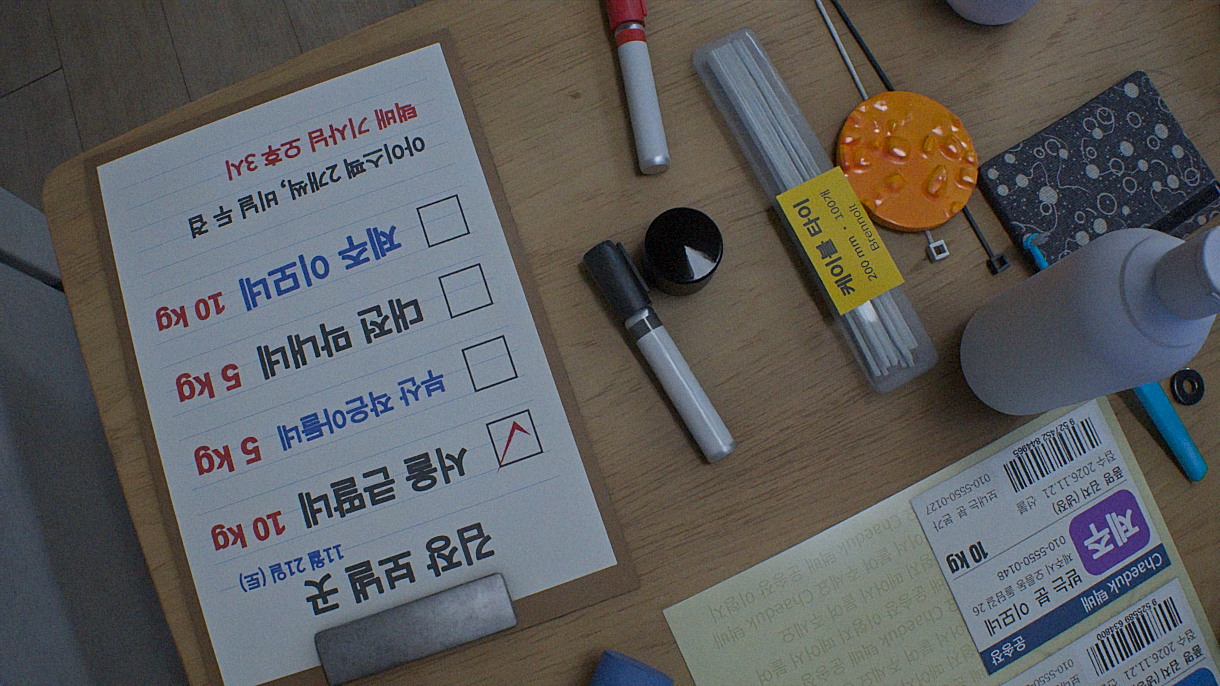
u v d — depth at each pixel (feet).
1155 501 1.539
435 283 1.608
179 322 1.593
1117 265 1.100
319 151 1.658
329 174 1.649
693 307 1.611
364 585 1.504
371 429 1.556
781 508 1.541
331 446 1.550
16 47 4.381
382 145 1.660
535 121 1.680
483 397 1.568
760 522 1.536
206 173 1.650
